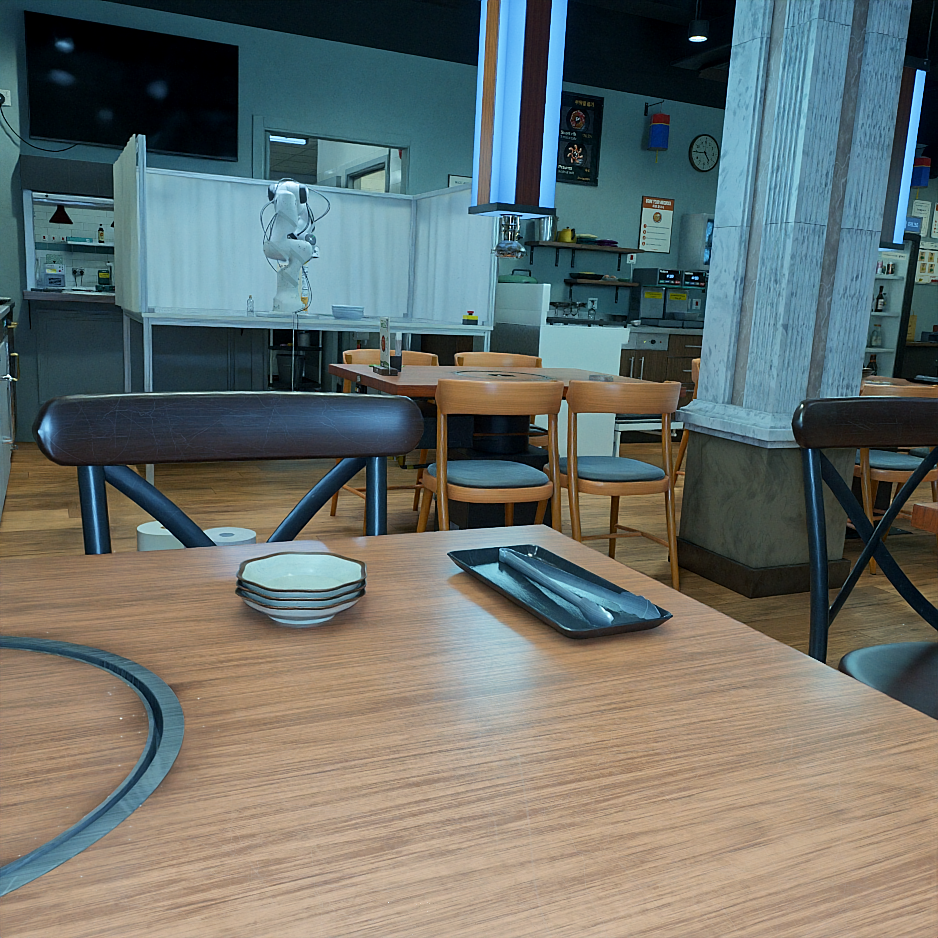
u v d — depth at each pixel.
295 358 8.546
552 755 0.599
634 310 7.288
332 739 0.605
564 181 6.946
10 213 5.443
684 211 7.486
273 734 0.608
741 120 3.334
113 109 5.493
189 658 0.724
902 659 1.564
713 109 7.412
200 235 5.603
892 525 4.653
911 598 1.677
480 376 3.567
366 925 0.429
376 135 6.273
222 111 5.755
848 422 1.550
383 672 0.717
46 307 5.623
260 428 1.166
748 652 0.800
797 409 1.483
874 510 4.189
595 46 6.856
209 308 5.705
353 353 4.085
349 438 1.207
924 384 4.460
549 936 0.428
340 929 0.425
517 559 0.981
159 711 0.639
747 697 0.706
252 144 5.946
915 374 8.456
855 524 1.624
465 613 0.862
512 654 0.767
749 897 0.464
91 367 5.800
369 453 1.216
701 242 7.264
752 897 0.464
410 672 0.720
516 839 0.503
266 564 0.865
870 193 3.241
